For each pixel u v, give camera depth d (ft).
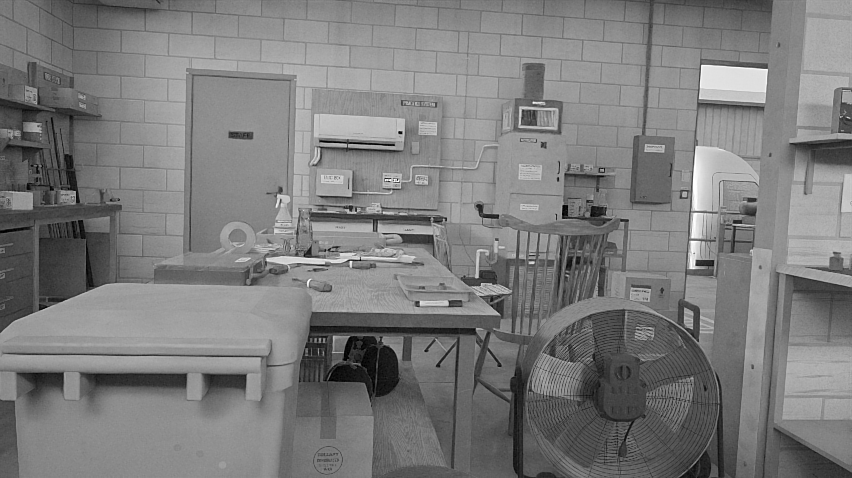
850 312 7.917
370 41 19.367
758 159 41.695
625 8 20.205
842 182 7.778
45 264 16.264
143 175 18.888
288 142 19.402
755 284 7.996
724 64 21.110
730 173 32.441
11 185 15.194
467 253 20.182
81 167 18.677
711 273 31.424
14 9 15.200
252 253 9.332
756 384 7.910
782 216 7.695
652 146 20.218
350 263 8.128
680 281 21.077
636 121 20.511
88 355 3.224
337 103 19.196
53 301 15.442
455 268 20.172
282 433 3.695
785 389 7.887
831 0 7.593
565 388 7.525
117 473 3.503
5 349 3.202
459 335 5.683
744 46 20.746
